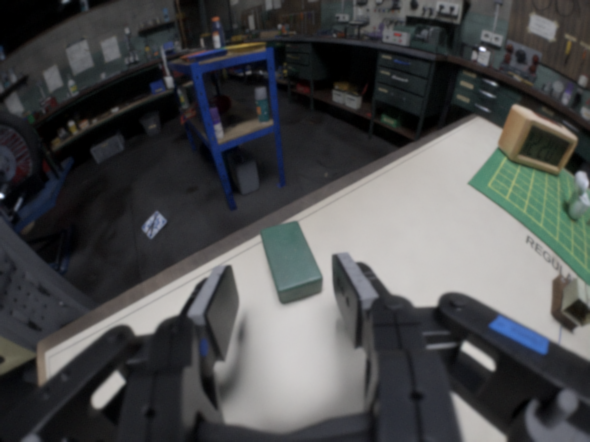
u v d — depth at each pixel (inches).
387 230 6.23
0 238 11.29
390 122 65.04
